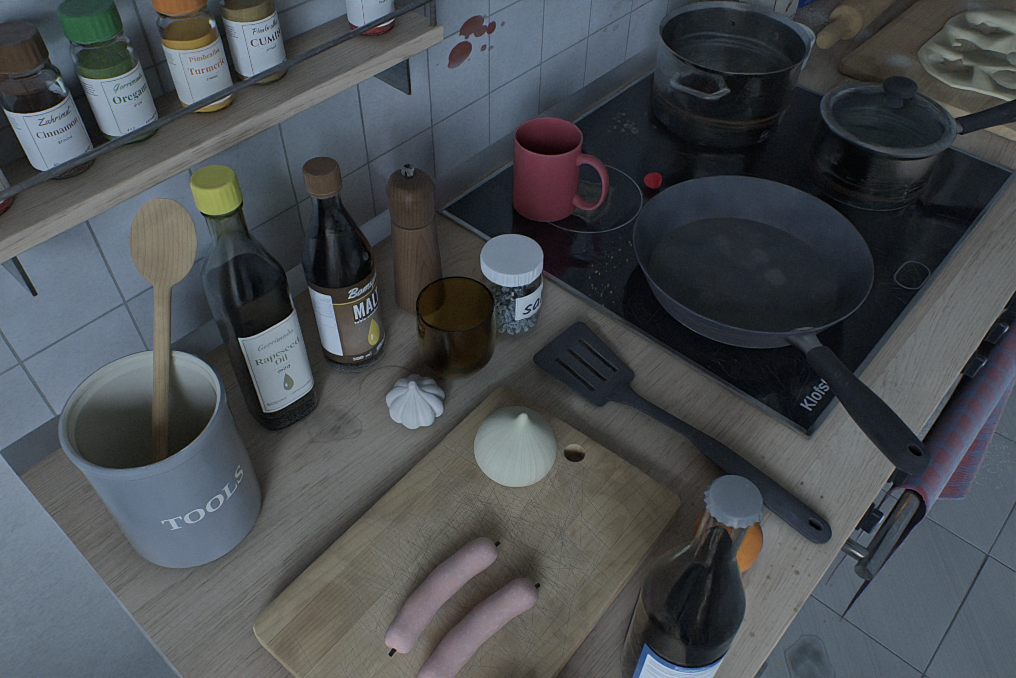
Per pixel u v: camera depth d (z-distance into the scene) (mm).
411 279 846
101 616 970
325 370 832
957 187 1048
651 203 940
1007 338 1119
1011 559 1692
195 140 629
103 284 725
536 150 1000
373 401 806
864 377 836
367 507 725
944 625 1594
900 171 966
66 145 575
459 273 933
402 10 718
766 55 1165
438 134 973
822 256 943
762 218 984
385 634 613
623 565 671
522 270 797
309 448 767
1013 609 1618
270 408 747
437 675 586
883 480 752
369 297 766
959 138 1133
